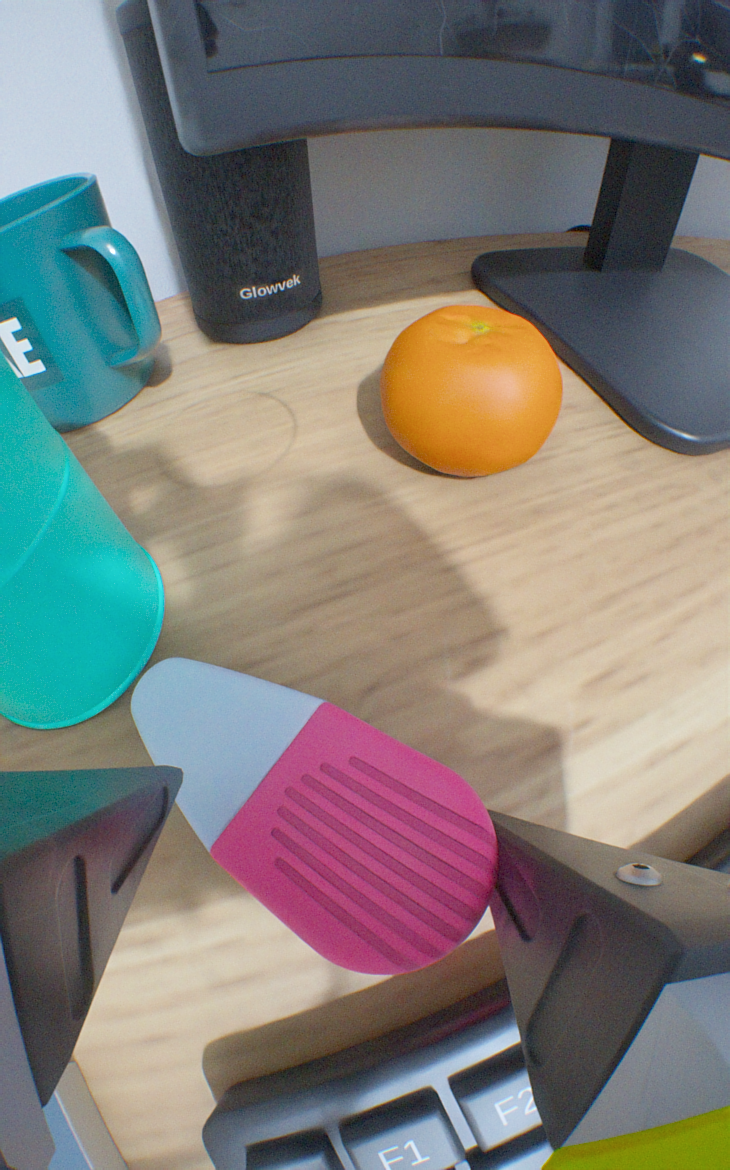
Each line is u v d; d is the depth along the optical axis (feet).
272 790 0.296
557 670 0.449
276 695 0.348
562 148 0.814
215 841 0.287
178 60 0.216
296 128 0.284
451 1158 0.208
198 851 0.391
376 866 0.237
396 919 0.215
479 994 0.312
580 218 0.998
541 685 0.443
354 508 0.554
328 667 0.466
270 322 0.694
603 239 0.724
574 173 0.878
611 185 0.636
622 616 0.471
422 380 0.452
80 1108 0.263
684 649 0.448
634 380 0.599
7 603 0.302
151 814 0.238
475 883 0.212
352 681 0.458
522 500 0.548
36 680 0.370
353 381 0.668
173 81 0.231
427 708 0.441
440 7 0.215
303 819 0.273
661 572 0.493
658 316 0.696
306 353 0.711
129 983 0.336
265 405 0.653
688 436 0.547
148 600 0.469
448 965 0.336
